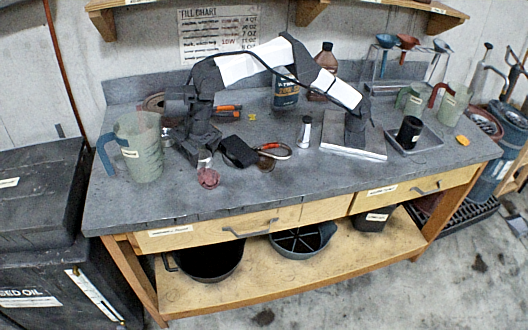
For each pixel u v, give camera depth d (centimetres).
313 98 113.0
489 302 134.4
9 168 78.6
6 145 103.8
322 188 79.5
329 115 104.1
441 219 133.6
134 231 72.9
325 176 83.0
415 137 89.4
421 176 88.5
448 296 141.0
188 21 95.4
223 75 65.6
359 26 112.4
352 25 111.4
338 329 131.6
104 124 98.6
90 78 98.9
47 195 72.0
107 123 99.1
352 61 122.7
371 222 144.4
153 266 154.6
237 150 83.3
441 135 102.2
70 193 74.4
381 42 106.2
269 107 109.2
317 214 88.5
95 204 71.8
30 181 75.4
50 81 94.1
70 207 77.9
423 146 95.4
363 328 131.4
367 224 145.8
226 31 101.5
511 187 199.0
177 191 76.8
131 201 73.4
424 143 96.8
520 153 165.6
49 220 65.9
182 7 91.9
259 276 131.2
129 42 94.8
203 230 79.5
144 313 133.9
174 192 76.5
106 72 99.4
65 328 106.9
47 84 94.4
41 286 80.7
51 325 102.7
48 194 72.3
